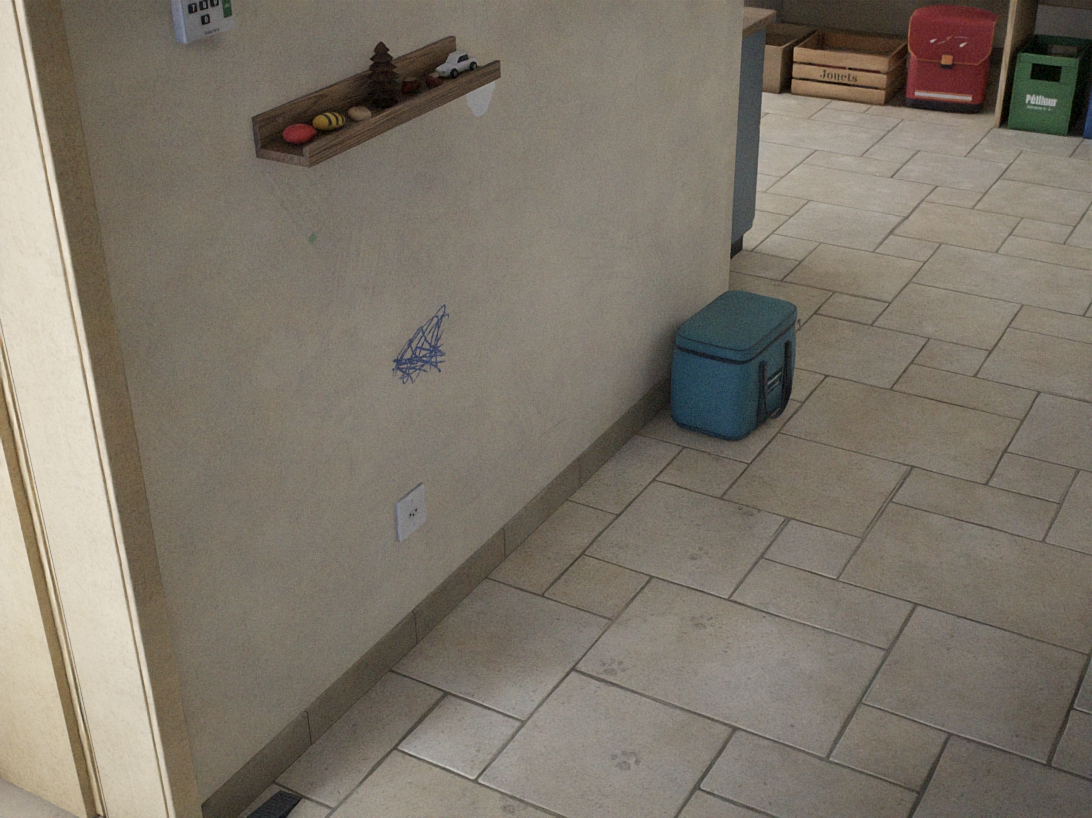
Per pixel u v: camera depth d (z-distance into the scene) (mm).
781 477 3341
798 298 4223
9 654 2285
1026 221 4733
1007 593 2930
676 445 3479
